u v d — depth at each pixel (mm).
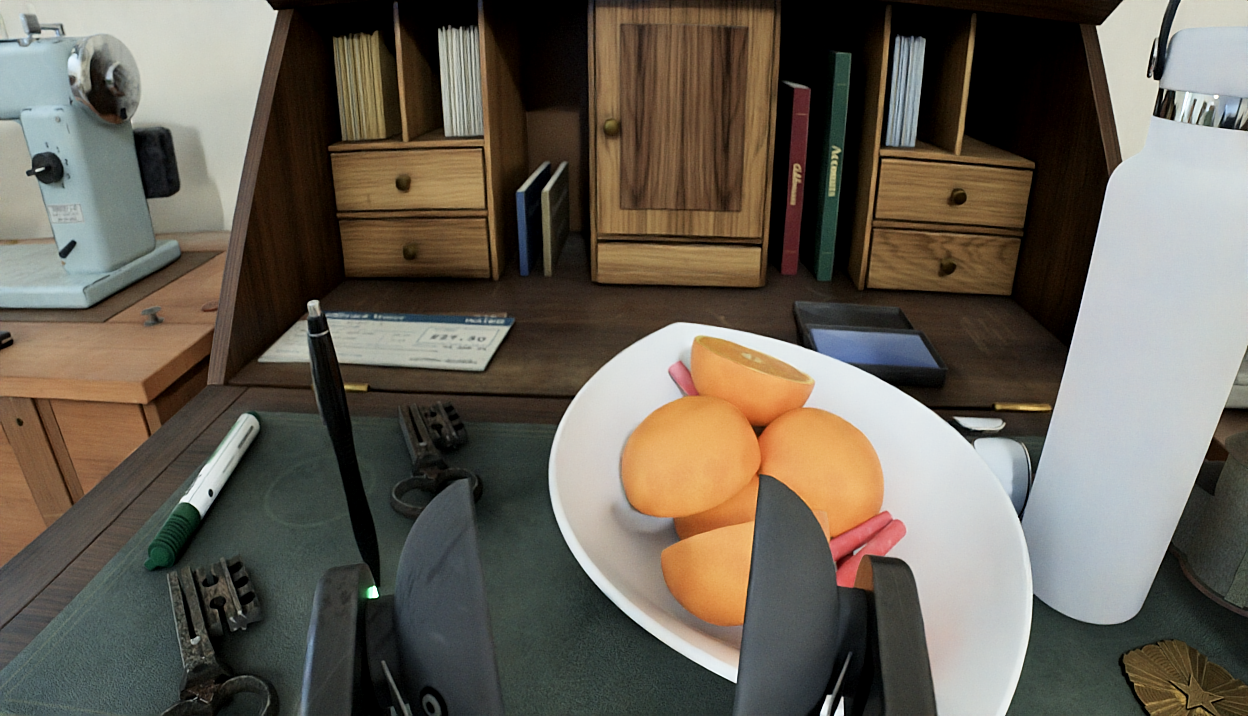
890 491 340
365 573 90
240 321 531
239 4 810
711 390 350
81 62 588
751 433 323
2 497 585
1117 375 259
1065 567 296
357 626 78
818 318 623
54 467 559
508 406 484
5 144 898
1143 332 246
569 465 318
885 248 679
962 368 540
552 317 629
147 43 833
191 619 298
